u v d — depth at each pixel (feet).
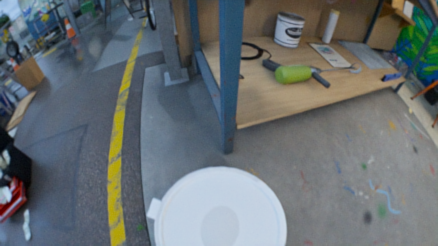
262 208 1.045
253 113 1.878
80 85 3.413
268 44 3.029
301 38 3.397
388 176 1.892
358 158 2.167
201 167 2.153
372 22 3.370
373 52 3.565
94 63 4.123
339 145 2.339
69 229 1.359
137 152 2.258
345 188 1.881
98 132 2.461
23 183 1.414
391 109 2.938
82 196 1.723
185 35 2.850
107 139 2.378
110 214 1.642
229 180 1.179
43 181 1.710
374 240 1.312
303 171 2.095
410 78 4.360
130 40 4.964
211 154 2.273
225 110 1.535
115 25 6.777
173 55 2.844
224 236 0.923
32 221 1.185
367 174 1.974
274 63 2.307
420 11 2.592
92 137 2.389
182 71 3.471
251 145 2.369
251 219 0.998
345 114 2.772
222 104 1.541
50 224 1.296
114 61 4.038
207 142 2.393
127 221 1.624
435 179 1.579
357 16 3.312
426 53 3.166
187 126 2.571
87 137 2.383
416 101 3.293
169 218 0.987
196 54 2.854
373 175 1.948
